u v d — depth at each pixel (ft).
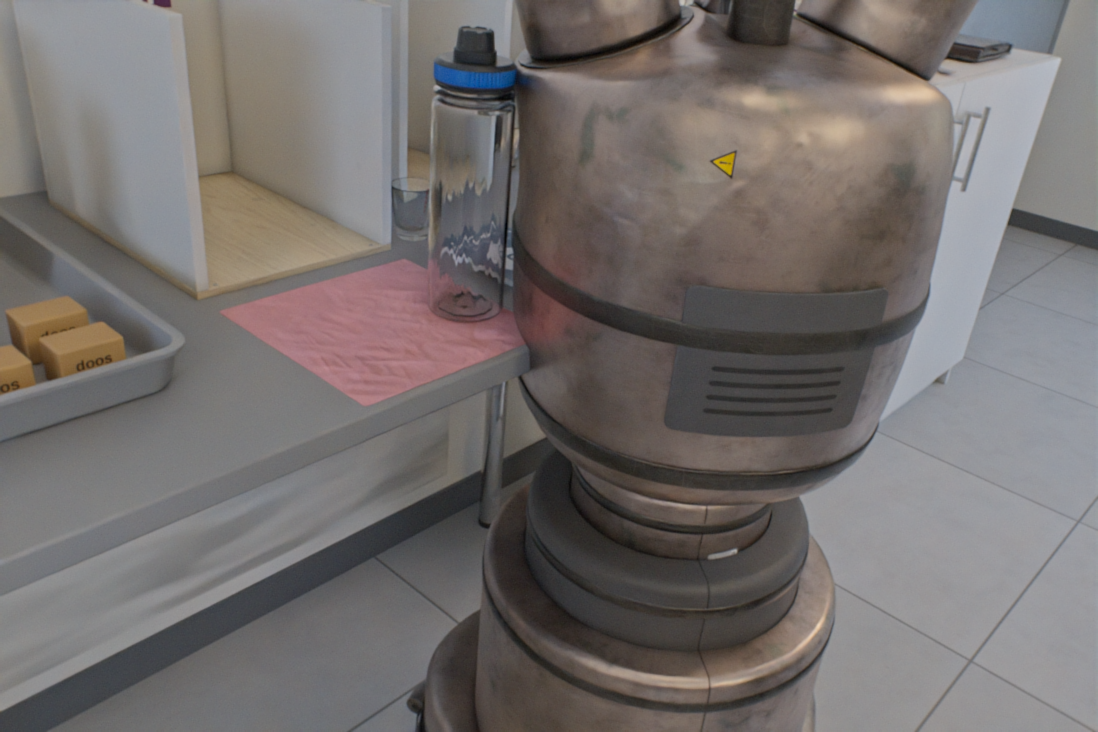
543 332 2.696
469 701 3.802
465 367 2.683
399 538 5.928
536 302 2.699
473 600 5.552
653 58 2.381
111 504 2.023
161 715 4.668
